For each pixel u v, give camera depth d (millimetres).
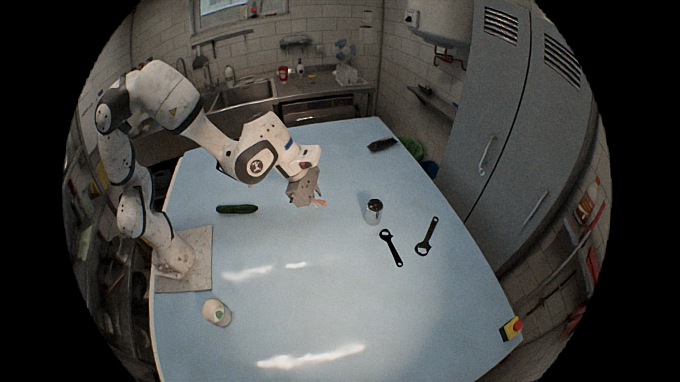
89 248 474
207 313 560
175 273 659
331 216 900
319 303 657
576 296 447
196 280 663
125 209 392
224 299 640
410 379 466
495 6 400
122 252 857
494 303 606
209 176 1064
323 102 1753
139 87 266
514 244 675
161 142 1482
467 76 742
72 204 449
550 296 700
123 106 248
